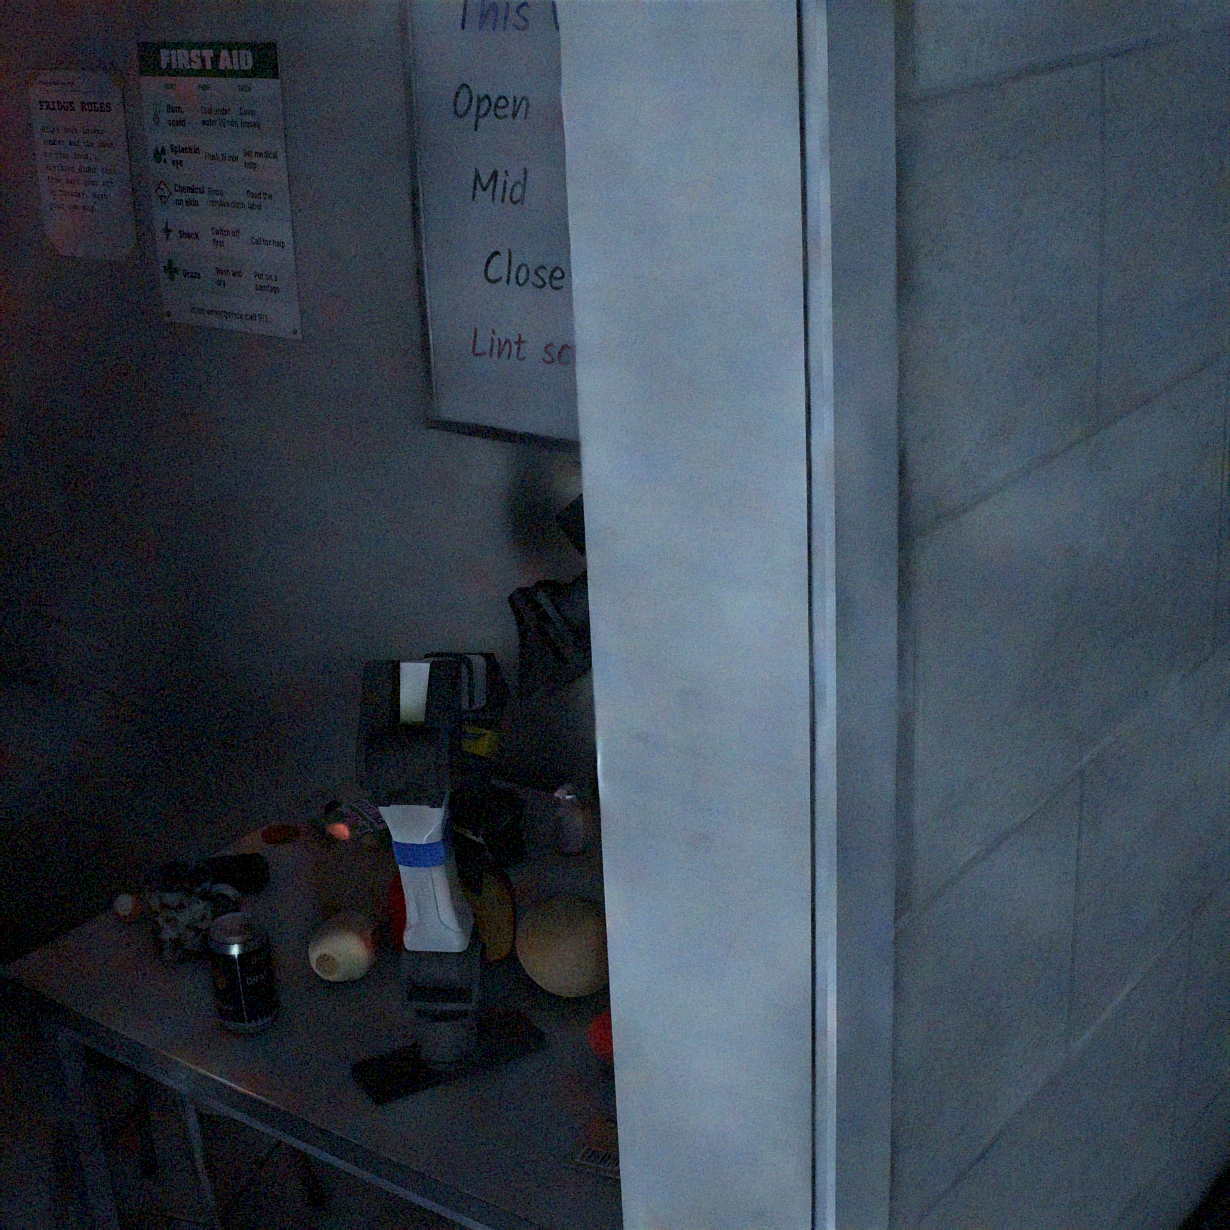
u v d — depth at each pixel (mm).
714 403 893
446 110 2480
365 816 2612
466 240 2528
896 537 927
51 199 2997
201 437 2962
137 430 3045
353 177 2623
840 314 852
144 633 3192
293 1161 3069
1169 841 1345
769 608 911
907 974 1052
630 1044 1055
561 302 2470
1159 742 1293
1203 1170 1577
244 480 2934
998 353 1005
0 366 3205
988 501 1025
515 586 2682
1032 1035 1212
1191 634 1305
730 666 935
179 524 3055
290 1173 3185
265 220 2740
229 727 3138
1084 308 1079
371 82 2553
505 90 2417
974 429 998
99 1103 3375
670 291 888
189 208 2822
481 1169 1974
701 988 1011
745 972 990
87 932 2429
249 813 3177
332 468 2817
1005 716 1090
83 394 3097
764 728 935
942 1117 1126
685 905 999
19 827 3604
